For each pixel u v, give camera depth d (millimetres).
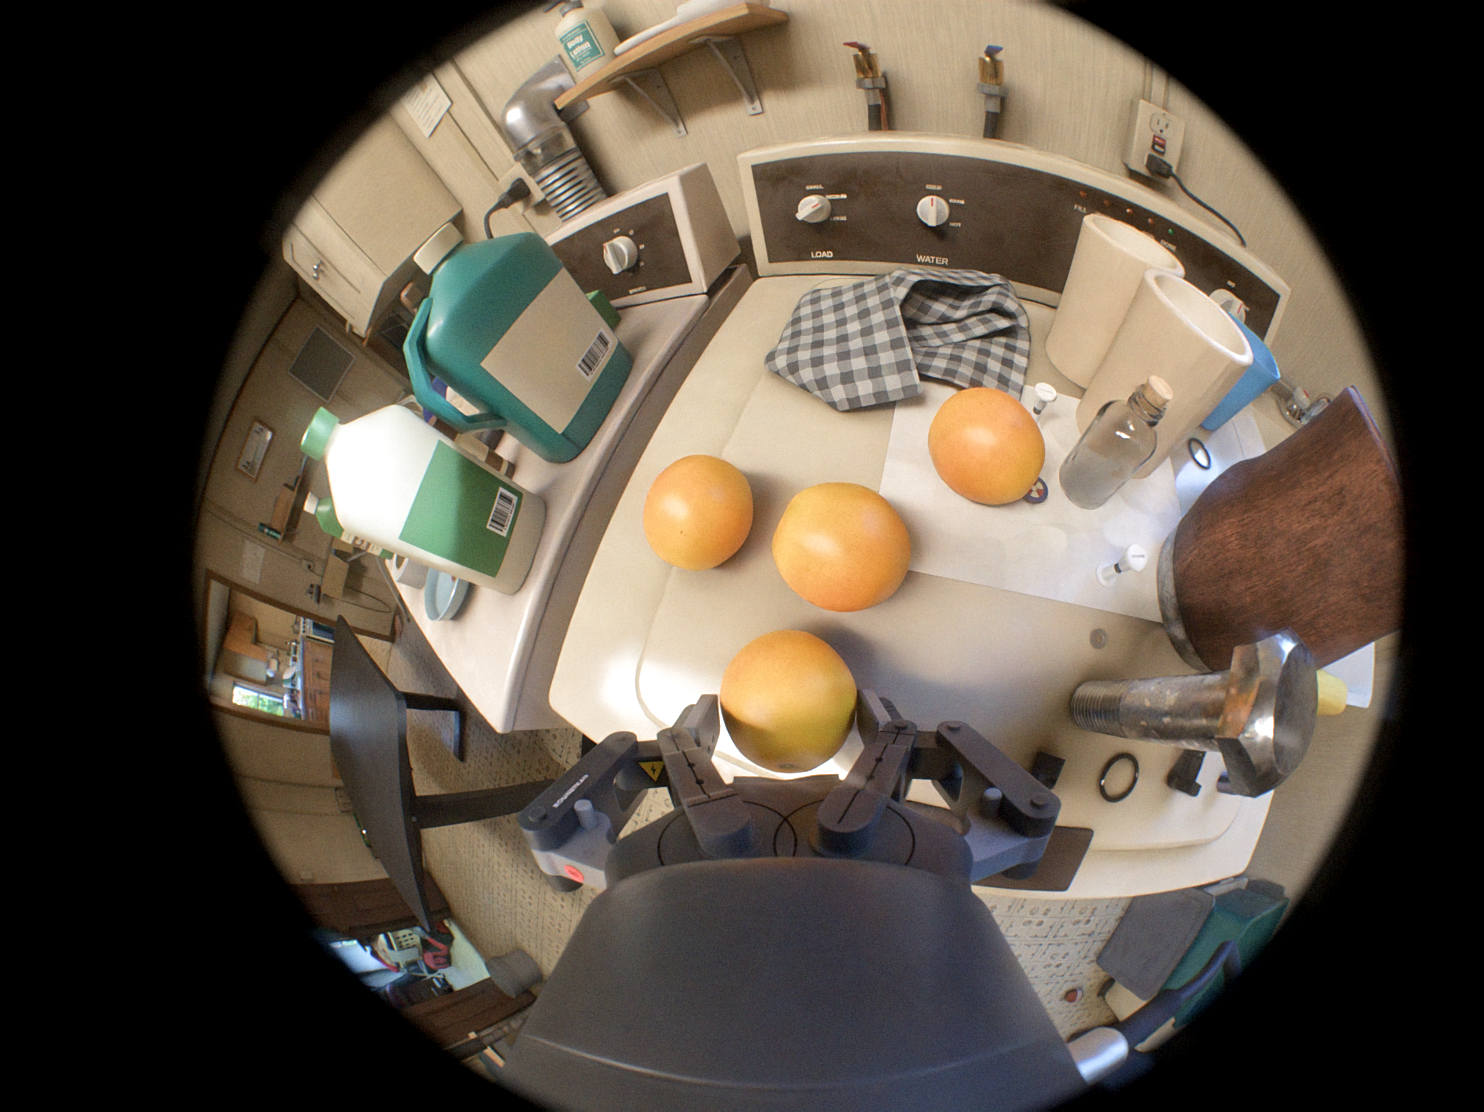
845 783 78
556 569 306
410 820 333
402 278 402
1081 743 146
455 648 298
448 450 196
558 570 310
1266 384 88
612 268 350
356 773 405
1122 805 123
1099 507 184
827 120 256
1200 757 101
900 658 187
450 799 513
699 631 217
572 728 1205
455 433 265
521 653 277
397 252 258
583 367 290
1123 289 123
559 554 307
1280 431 204
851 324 238
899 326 216
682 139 303
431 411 180
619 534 282
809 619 205
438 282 132
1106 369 154
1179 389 105
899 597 198
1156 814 111
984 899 714
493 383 211
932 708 175
